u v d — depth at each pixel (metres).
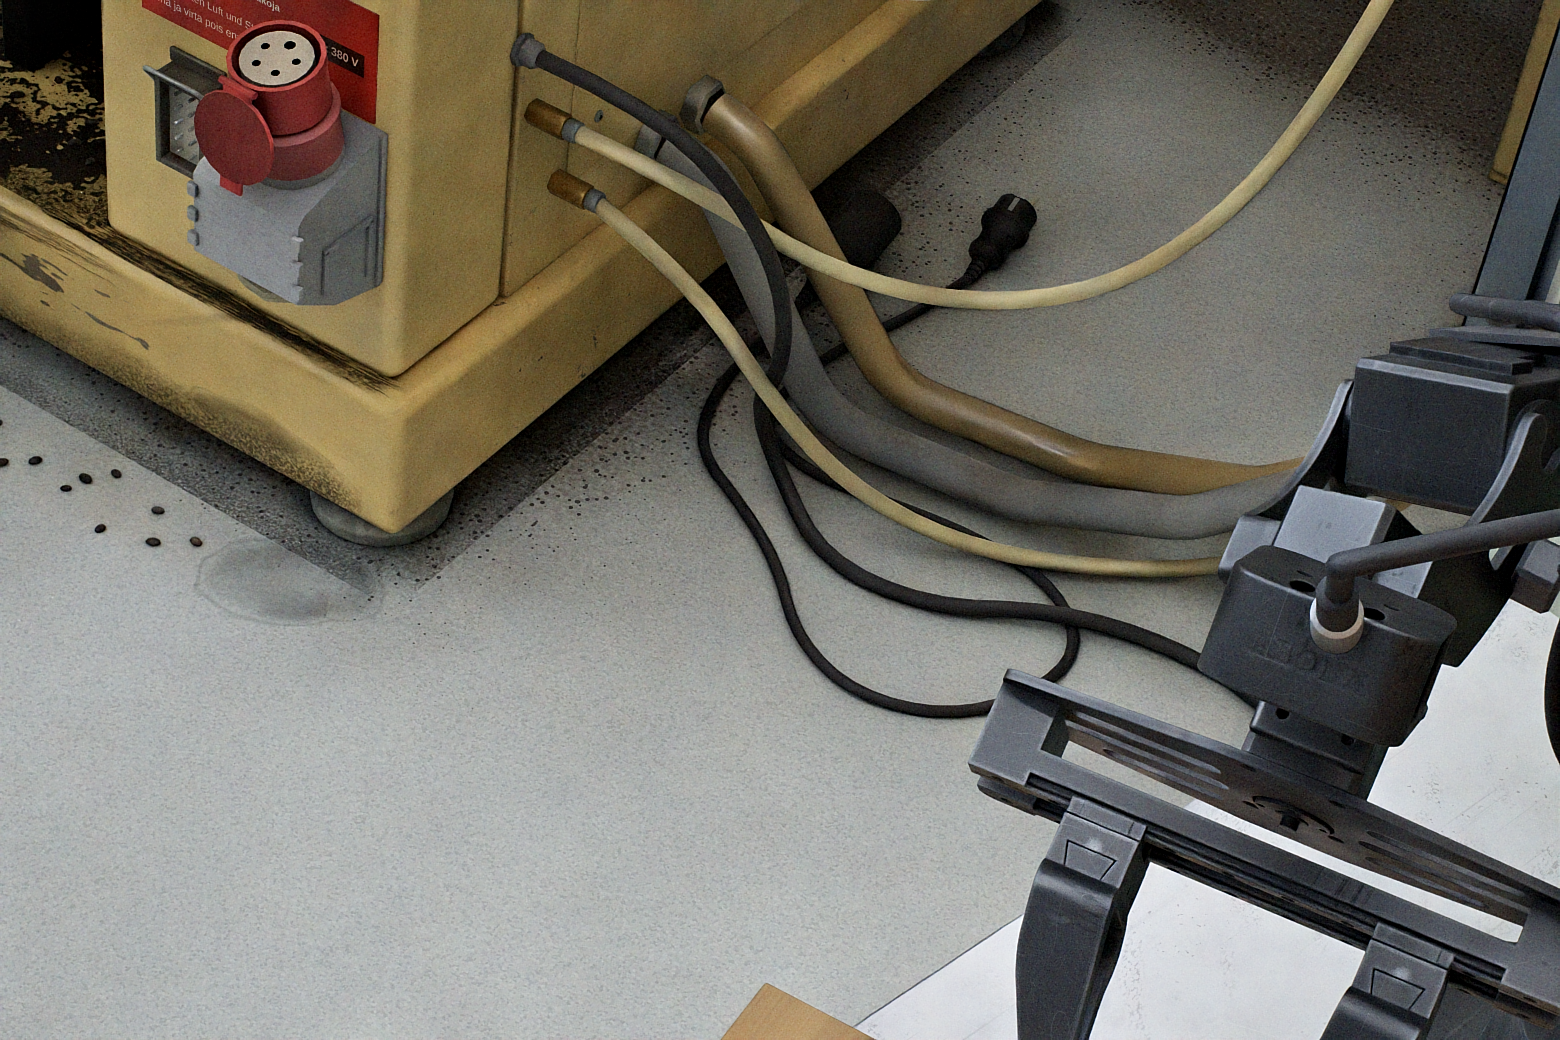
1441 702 1.525
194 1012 2.100
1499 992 0.789
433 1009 2.122
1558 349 0.840
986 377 2.654
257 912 2.165
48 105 2.503
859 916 2.219
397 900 2.186
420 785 2.263
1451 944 0.769
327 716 2.302
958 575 2.478
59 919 2.143
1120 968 1.385
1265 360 2.709
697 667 2.376
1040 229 2.808
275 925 2.159
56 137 2.473
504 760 2.289
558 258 2.433
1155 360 2.694
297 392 2.335
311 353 2.323
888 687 2.382
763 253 2.263
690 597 2.429
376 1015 2.113
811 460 2.557
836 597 2.446
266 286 2.178
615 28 2.343
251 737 2.279
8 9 2.505
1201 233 2.270
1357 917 0.777
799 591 2.446
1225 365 2.699
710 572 2.451
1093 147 2.905
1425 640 0.696
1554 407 0.808
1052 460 2.546
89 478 2.449
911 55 2.766
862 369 2.568
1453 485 0.809
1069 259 2.781
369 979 2.134
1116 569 2.471
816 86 2.637
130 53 2.273
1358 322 2.760
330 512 2.433
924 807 2.299
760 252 2.263
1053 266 2.772
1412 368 0.815
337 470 2.356
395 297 2.256
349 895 2.185
